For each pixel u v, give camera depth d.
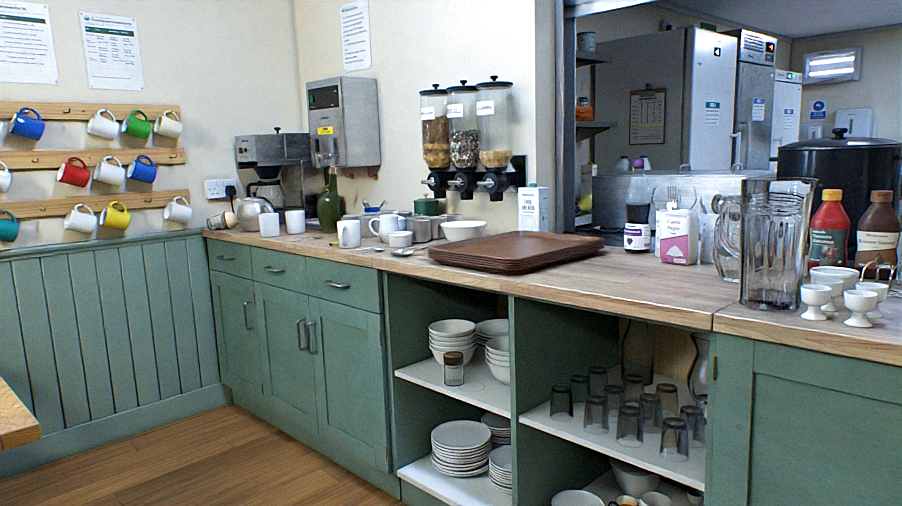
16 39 2.367
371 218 2.402
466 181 2.288
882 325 1.099
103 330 2.674
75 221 2.474
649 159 3.676
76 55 2.511
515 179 2.265
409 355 2.118
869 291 1.107
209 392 3.030
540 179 2.234
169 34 2.752
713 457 1.275
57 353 2.561
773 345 1.158
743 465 1.233
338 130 2.692
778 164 1.989
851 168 1.802
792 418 1.161
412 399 2.149
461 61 2.387
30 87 2.414
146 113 2.699
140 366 2.797
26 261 2.454
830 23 5.568
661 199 2.223
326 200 2.551
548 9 2.168
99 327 2.662
